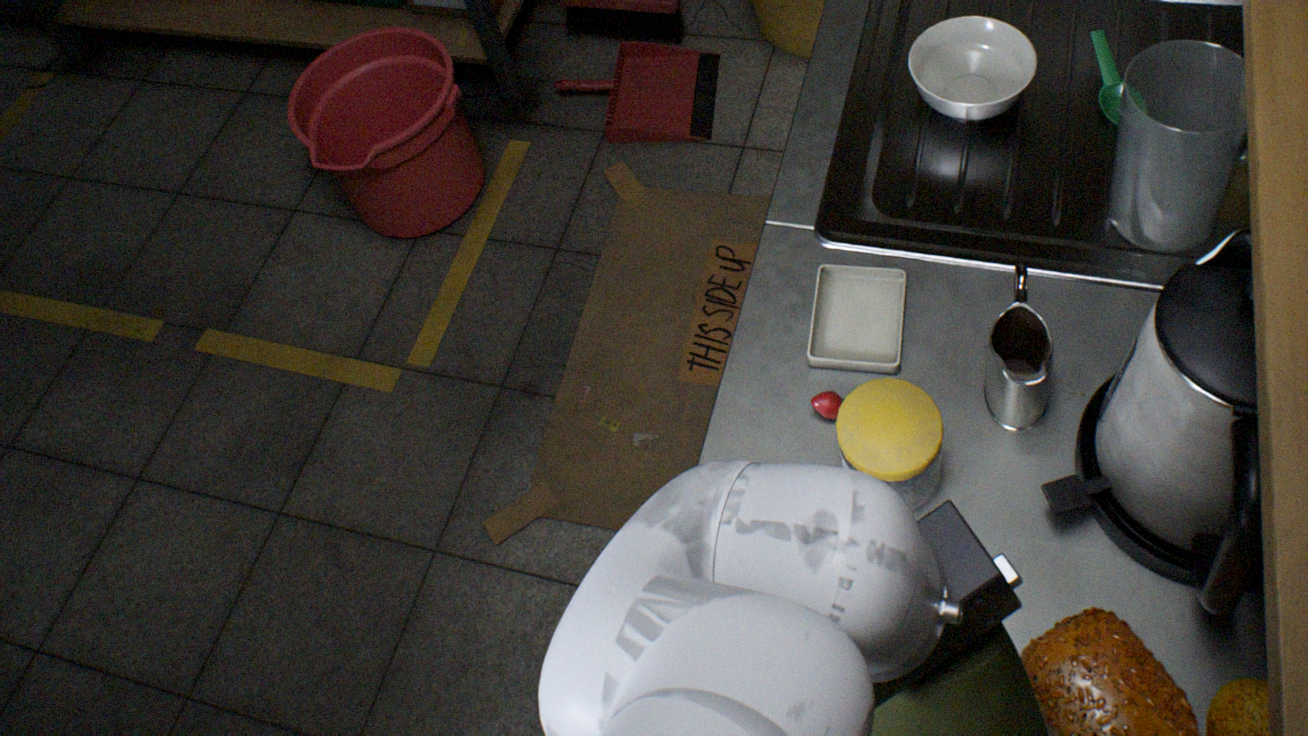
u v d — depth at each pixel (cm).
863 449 87.4
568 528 185.1
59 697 181.4
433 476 195.2
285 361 215.9
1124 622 80.4
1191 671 80.7
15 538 201.3
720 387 101.5
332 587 185.4
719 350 201.1
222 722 174.5
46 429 215.3
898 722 64.9
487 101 252.1
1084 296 101.2
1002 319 93.4
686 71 247.0
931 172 113.3
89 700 180.2
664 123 238.3
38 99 279.4
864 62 123.4
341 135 233.0
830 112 120.2
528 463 193.7
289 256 232.8
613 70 251.6
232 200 245.9
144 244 241.9
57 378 222.7
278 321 222.5
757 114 236.0
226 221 242.1
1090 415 92.0
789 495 49.3
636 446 192.0
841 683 40.6
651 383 199.2
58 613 190.7
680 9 260.7
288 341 219.0
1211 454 74.7
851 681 41.1
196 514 198.3
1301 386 49.6
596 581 45.5
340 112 231.5
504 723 167.4
